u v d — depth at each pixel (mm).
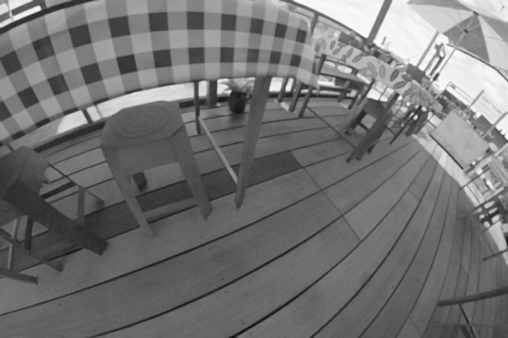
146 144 352
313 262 699
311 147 1205
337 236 796
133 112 417
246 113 1342
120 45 132
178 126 400
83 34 97
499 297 581
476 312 530
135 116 406
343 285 647
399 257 767
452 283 682
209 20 161
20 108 96
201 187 611
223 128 1161
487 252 930
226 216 766
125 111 417
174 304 514
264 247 708
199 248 658
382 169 1256
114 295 474
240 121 1251
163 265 589
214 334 479
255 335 496
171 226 690
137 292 506
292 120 1404
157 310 487
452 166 2059
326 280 655
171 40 160
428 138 2524
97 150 863
